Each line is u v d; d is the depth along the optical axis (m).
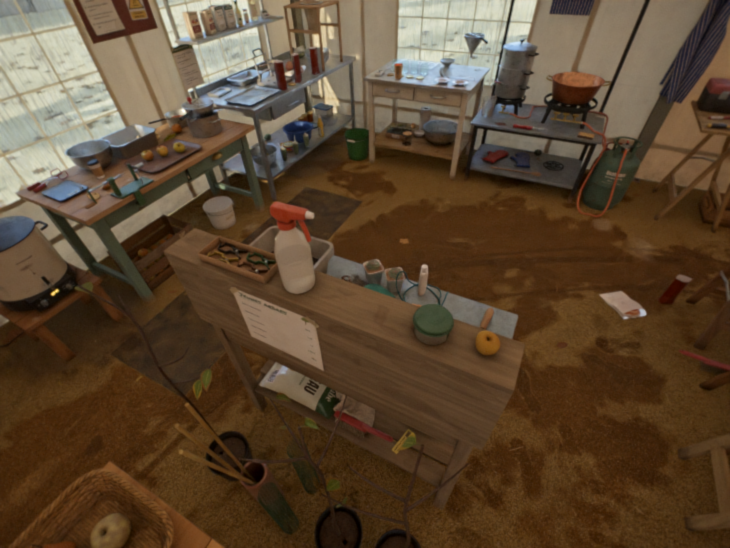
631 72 2.999
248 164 2.941
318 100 4.545
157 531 0.904
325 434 1.816
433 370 0.853
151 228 2.761
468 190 3.413
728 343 2.110
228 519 1.568
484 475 1.655
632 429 1.779
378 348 0.906
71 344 2.279
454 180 3.555
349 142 3.785
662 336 2.162
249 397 1.975
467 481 1.640
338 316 0.921
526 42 2.971
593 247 2.763
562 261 2.663
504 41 3.132
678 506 1.542
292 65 3.463
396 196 3.384
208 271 1.080
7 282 1.844
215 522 1.561
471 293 2.467
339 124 4.060
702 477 1.617
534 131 2.940
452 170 3.470
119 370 2.129
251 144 3.953
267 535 1.521
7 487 1.692
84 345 2.270
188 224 2.712
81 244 2.485
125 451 1.791
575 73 3.004
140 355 2.203
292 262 0.896
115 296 2.571
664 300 2.317
